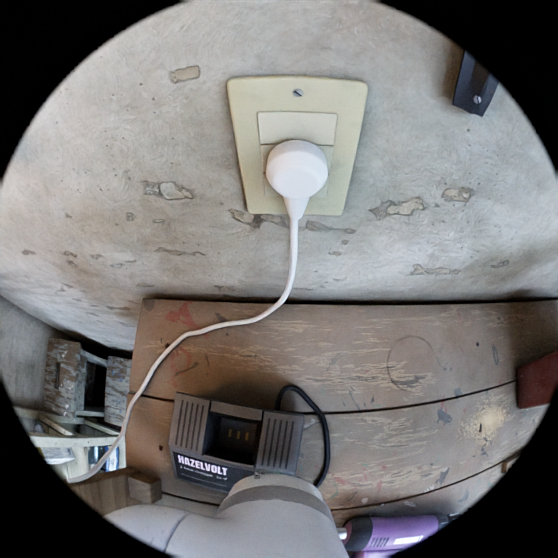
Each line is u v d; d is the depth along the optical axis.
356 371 0.330
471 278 0.309
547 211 0.160
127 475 0.231
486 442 0.257
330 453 0.283
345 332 0.354
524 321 0.339
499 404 0.282
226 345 0.350
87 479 0.161
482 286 0.330
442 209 0.198
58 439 0.466
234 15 0.075
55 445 0.441
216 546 0.058
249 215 0.225
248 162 0.165
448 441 0.271
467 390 0.302
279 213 0.213
